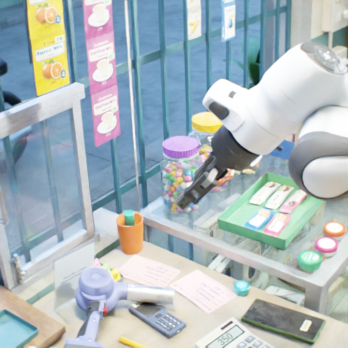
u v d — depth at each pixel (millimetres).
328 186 736
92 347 1010
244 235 1319
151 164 3845
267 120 815
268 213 1373
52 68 1009
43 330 1108
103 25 1079
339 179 727
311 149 731
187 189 924
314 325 1122
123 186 1534
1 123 1087
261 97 813
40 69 990
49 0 960
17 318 1126
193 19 1296
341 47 2175
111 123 1172
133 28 1388
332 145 719
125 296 1186
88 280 1145
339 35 2196
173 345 1106
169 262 1349
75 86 1224
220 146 883
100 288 1134
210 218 1580
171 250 1782
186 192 904
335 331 1116
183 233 1364
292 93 775
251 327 1143
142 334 1137
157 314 1170
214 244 1314
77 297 1163
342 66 768
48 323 1126
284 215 1361
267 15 1893
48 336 1092
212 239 1331
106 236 1435
